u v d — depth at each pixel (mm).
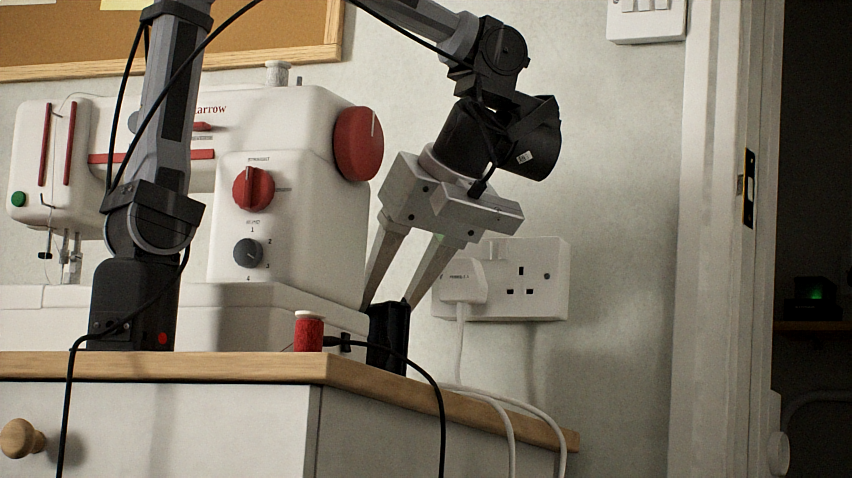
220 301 1846
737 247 2083
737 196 2095
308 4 2364
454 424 1870
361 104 2314
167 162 1793
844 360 3865
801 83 4015
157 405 1692
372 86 2312
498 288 2152
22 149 2026
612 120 2173
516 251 2152
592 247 2153
